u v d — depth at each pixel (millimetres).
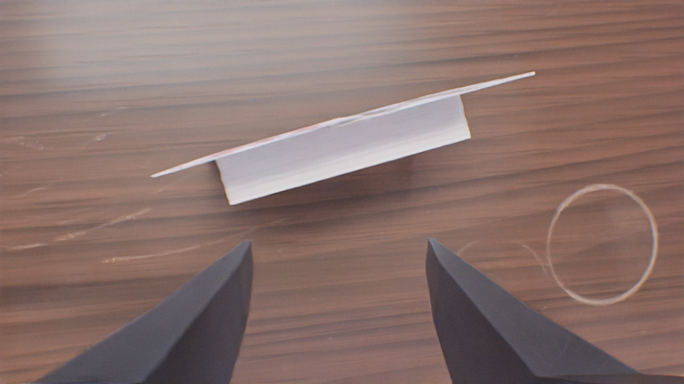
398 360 235
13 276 212
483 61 232
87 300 216
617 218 246
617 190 245
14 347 213
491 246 238
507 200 238
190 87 216
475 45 232
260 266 225
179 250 220
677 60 245
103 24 211
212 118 218
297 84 222
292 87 222
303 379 230
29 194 211
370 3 224
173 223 219
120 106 213
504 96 235
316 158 162
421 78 229
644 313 250
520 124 236
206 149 219
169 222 219
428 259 124
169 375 78
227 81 218
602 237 245
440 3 228
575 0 236
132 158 215
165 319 86
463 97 232
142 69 214
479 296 94
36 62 208
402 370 236
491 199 237
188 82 216
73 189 213
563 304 244
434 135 166
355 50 225
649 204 247
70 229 213
